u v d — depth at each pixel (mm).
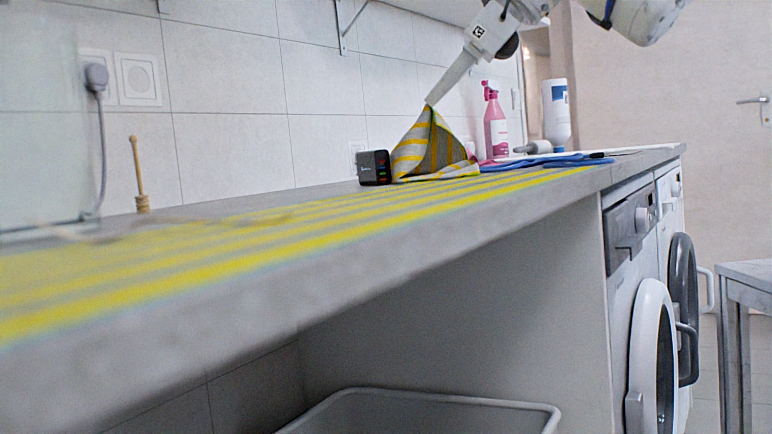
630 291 1191
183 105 1051
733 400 1112
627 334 1150
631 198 1216
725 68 3038
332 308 321
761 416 2036
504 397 1078
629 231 1169
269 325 279
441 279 1107
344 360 1235
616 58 3278
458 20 1953
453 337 1111
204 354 246
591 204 964
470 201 532
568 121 2102
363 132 1534
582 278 986
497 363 1076
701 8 3054
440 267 1105
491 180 836
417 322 1143
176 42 1043
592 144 3396
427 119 1040
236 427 1129
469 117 2107
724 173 3101
